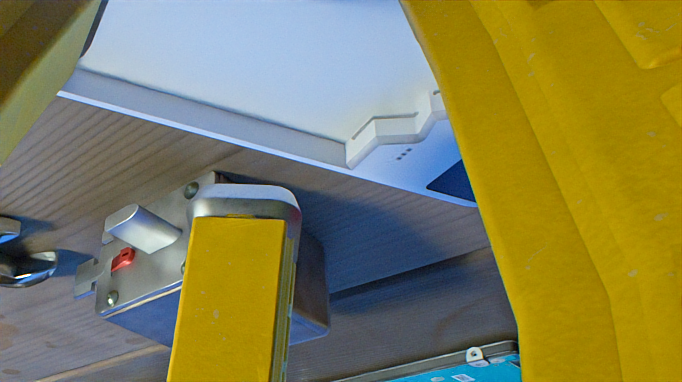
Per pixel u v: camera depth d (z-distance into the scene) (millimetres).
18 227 192
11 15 62
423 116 115
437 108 112
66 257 215
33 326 271
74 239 204
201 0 101
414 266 201
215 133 120
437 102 112
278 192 97
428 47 53
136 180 173
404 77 112
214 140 156
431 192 130
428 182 127
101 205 185
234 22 104
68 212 190
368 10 100
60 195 183
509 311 223
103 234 195
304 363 283
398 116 118
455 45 51
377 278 210
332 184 168
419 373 265
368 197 171
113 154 164
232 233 95
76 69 116
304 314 175
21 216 194
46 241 206
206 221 96
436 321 235
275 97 118
